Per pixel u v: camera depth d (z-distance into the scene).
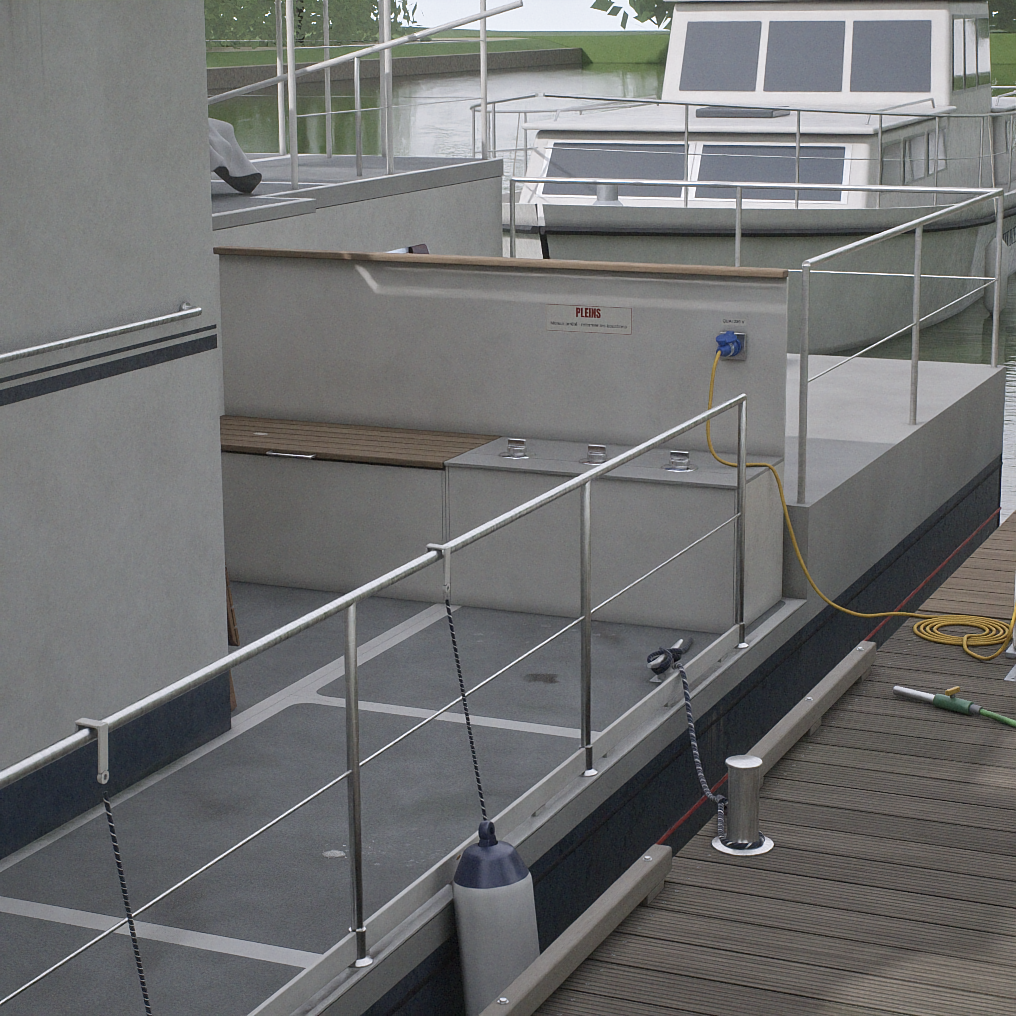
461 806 5.272
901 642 6.591
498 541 6.932
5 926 4.606
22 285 4.867
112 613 5.297
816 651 7.229
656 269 6.973
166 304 5.401
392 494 7.050
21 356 4.787
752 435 6.999
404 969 4.540
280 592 7.208
